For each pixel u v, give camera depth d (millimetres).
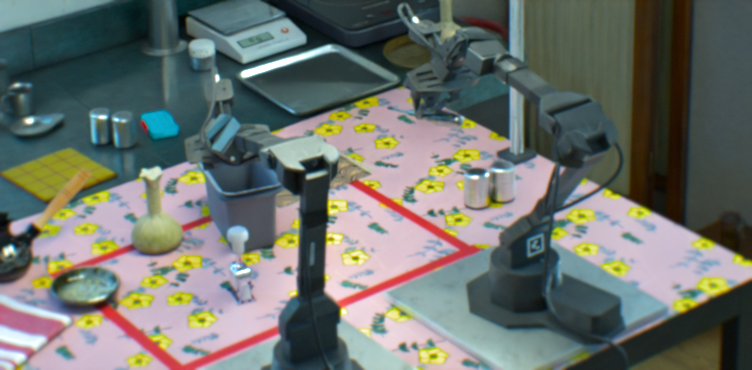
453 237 3658
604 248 3600
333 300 3091
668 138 5285
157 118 4307
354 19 4693
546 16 5242
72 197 3640
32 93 4502
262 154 2996
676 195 5328
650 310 3360
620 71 5132
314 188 2956
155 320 3418
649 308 3367
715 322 3473
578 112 3139
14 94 4366
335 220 3737
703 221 5327
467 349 3279
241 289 3446
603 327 3267
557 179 3116
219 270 3574
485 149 3998
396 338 3336
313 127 4123
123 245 3674
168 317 3426
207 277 3551
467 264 3530
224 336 3361
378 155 3989
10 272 3539
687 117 5272
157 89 4498
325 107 4353
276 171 2977
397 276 3530
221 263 3597
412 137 4062
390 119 4147
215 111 3357
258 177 3712
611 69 5148
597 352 3276
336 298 3466
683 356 4851
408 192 3833
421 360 3269
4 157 4195
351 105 4219
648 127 5133
